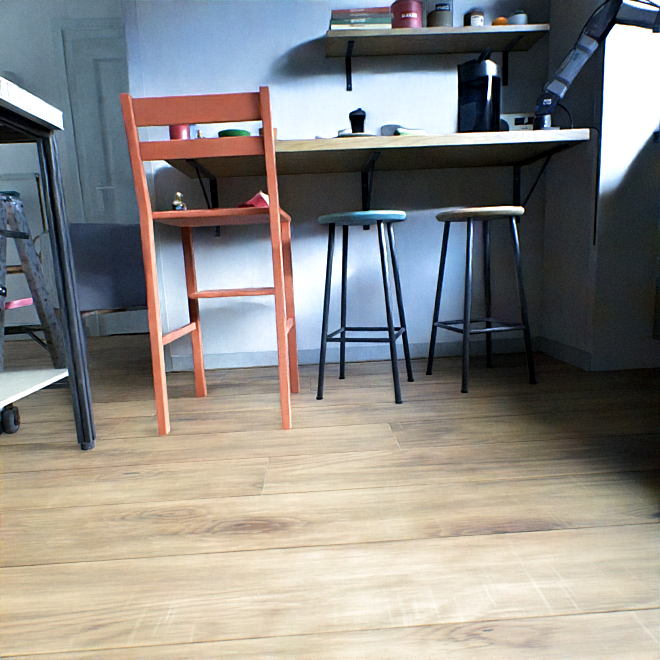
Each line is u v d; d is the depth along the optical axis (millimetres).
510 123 2009
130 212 3396
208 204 2006
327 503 992
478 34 1928
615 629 634
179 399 1800
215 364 2269
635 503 938
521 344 2318
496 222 2232
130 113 1282
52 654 637
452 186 2197
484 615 669
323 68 2094
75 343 1294
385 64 2102
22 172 3340
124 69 3247
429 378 1932
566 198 2044
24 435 1486
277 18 2054
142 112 1291
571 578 735
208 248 2194
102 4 3195
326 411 1581
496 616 666
